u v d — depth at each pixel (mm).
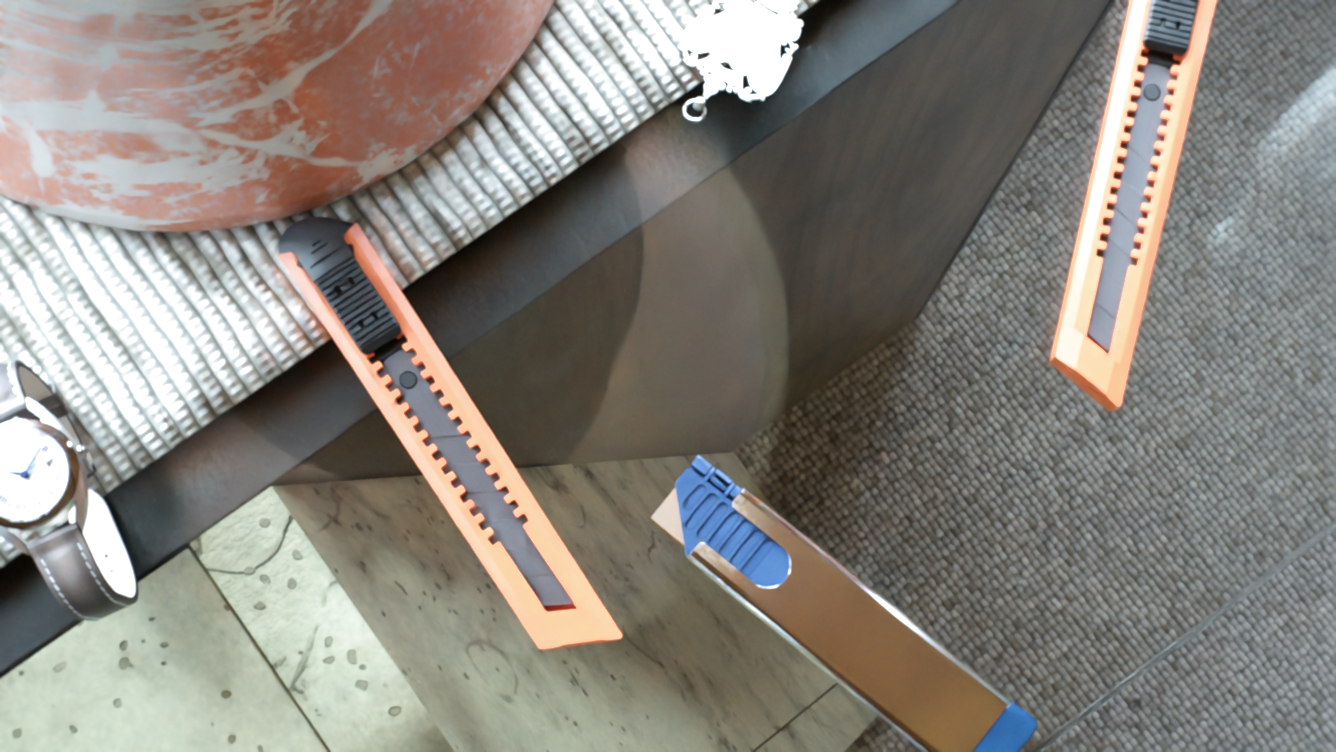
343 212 564
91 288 560
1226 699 1296
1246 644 1302
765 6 573
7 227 564
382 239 563
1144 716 1294
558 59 573
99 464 551
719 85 568
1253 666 1300
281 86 511
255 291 560
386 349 548
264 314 559
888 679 531
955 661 533
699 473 547
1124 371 548
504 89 571
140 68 484
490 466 540
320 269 548
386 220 564
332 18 494
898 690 531
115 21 461
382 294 549
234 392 555
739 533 540
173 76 490
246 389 555
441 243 563
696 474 543
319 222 554
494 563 535
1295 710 1294
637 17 575
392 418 543
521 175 566
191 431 553
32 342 558
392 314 545
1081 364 546
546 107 570
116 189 540
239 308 559
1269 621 1305
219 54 485
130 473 551
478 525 537
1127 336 548
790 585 536
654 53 573
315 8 486
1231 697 1296
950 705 530
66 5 451
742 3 574
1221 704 1295
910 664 532
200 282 561
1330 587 1309
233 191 543
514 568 535
